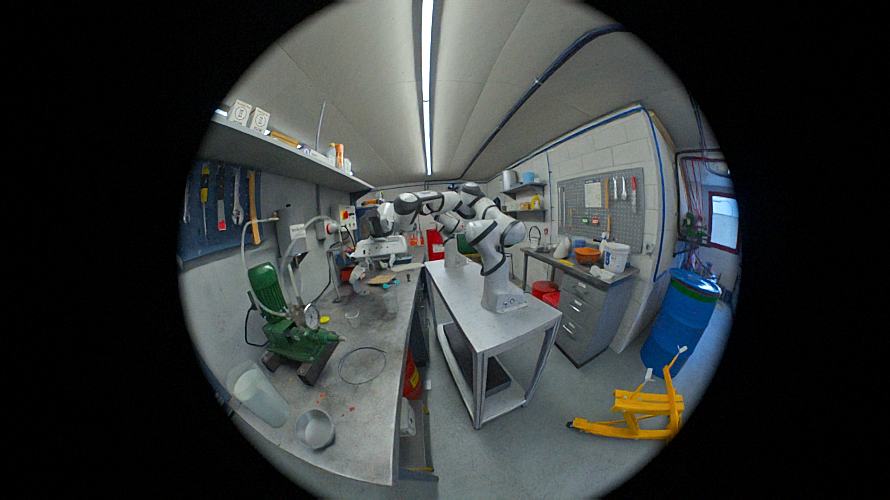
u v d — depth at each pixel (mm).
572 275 1085
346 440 133
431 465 399
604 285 749
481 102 1004
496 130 1462
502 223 597
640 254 801
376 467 96
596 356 995
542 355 643
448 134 1612
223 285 143
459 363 1082
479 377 479
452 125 1406
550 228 2052
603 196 1101
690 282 374
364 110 877
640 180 672
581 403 643
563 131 1312
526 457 397
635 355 784
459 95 906
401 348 454
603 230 1174
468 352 1148
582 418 525
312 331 305
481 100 975
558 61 385
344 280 1011
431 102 973
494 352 471
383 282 970
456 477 323
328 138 1081
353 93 633
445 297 814
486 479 298
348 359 374
